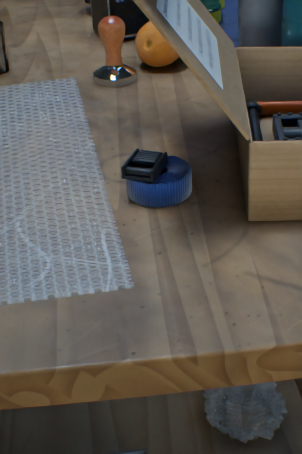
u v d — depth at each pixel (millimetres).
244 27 1095
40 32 1308
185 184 813
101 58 1185
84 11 1396
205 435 1384
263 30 1080
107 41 1066
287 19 1000
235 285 696
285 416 1413
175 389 639
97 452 1361
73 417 1435
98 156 914
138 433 1396
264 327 646
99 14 1249
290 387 1475
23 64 1182
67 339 645
